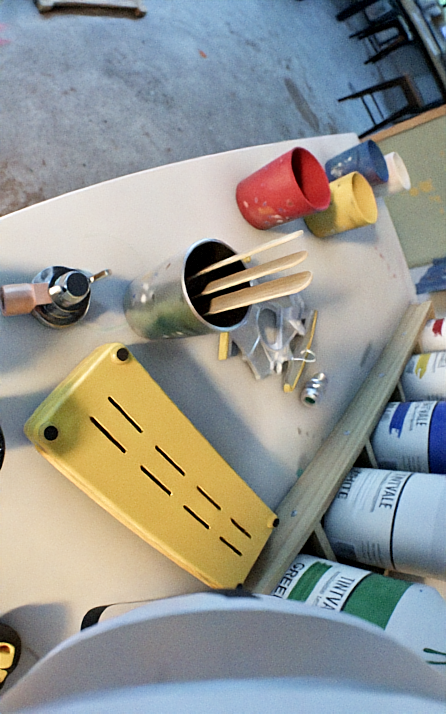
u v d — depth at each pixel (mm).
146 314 265
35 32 1079
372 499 355
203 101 1653
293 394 423
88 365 228
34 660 208
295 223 460
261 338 380
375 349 579
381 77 3944
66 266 261
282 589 304
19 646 186
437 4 3812
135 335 296
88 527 253
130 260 298
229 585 278
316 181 379
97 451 220
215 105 1708
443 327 599
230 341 350
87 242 274
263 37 2127
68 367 257
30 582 219
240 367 370
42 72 1107
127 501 229
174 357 319
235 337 356
